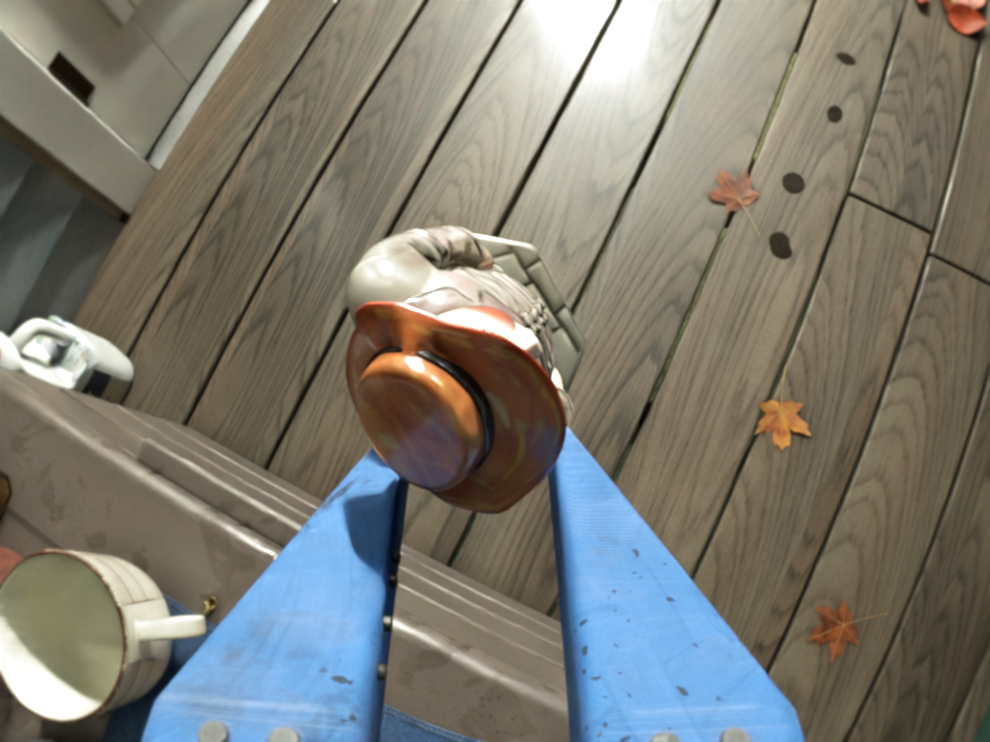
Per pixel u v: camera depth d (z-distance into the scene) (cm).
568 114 112.7
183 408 109.2
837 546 95.6
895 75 108.9
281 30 122.0
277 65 120.4
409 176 113.2
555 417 12.9
